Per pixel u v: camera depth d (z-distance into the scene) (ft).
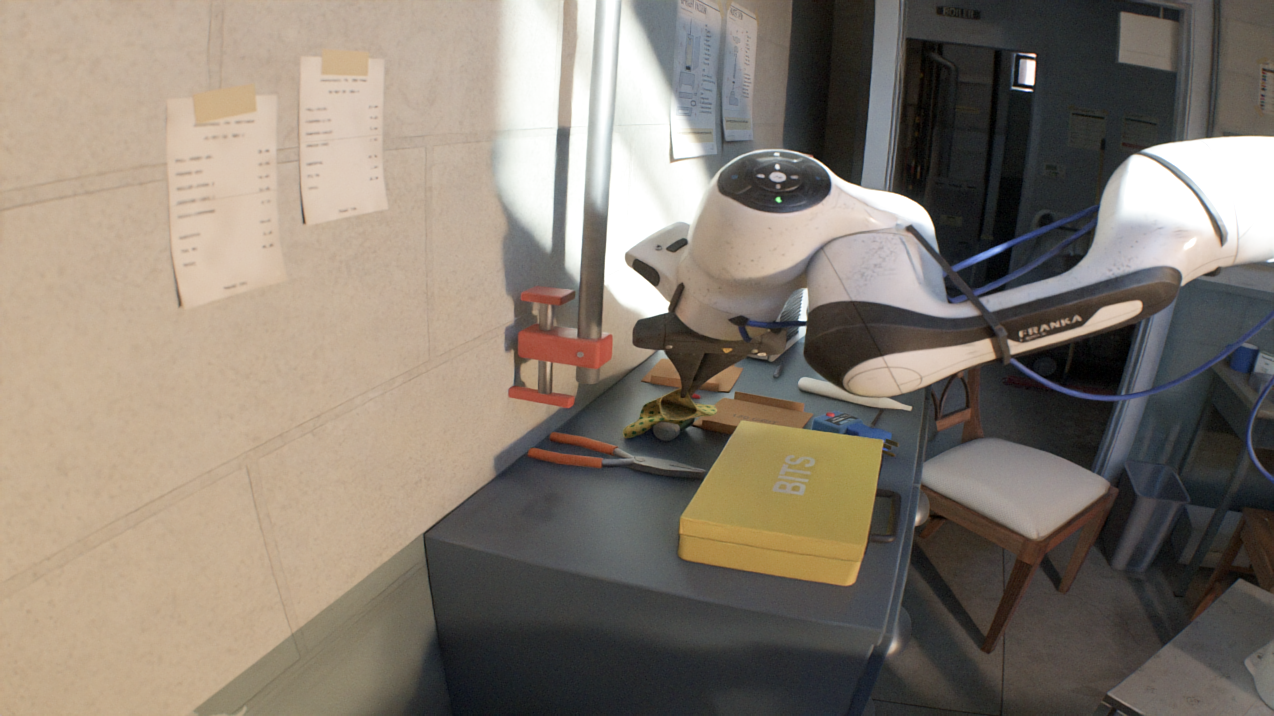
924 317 1.623
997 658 5.946
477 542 2.137
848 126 7.630
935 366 1.664
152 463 1.243
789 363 3.738
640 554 2.119
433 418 2.124
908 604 6.805
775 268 1.798
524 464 2.622
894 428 3.019
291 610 1.658
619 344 3.360
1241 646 2.410
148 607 1.248
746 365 3.687
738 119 4.412
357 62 1.514
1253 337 6.854
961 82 18.380
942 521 7.761
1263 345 6.834
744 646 1.938
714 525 2.020
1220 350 7.044
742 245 1.738
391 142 1.706
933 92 18.819
